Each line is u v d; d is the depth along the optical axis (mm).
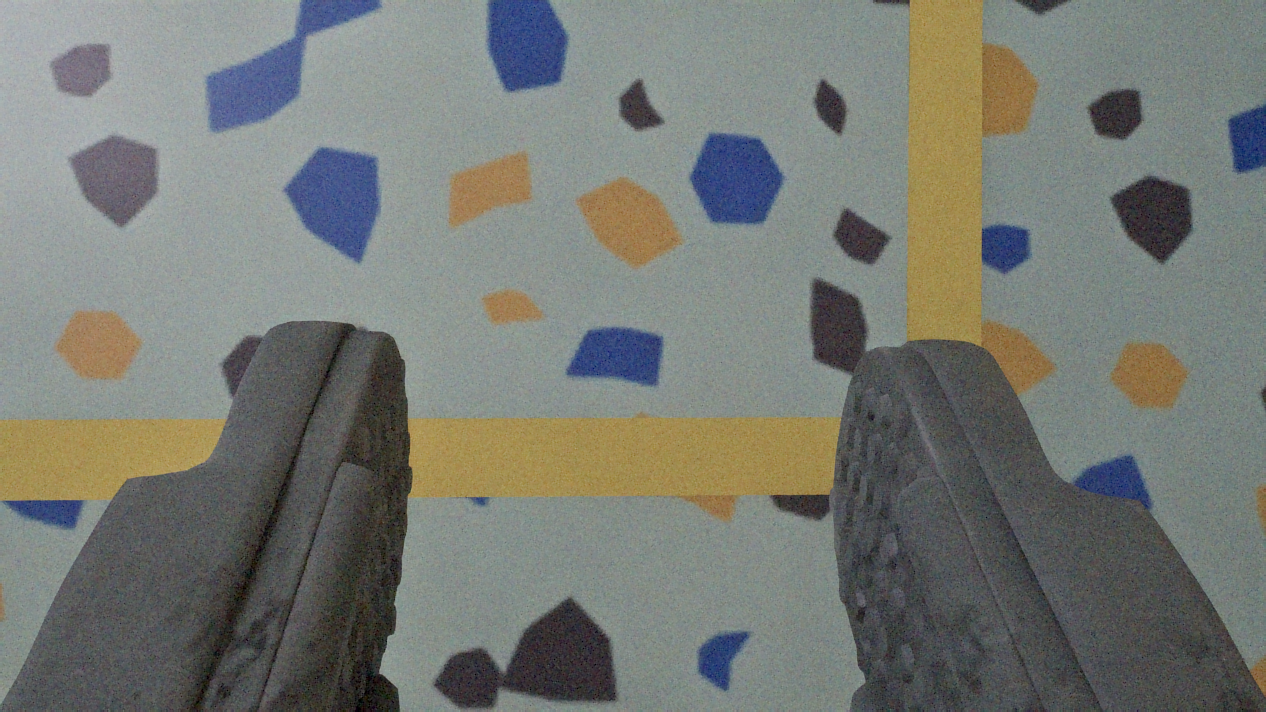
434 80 258
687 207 259
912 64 264
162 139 253
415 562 249
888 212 262
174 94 254
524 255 256
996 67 266
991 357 95
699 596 252
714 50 262
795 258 259
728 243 259
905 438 88
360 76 257
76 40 253
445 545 250
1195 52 269
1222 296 265
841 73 264
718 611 252
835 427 257
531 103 259
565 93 259
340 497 74
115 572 65
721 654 251
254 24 256
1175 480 261
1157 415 262
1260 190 268
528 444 252
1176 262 265
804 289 259
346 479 76
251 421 80
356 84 256
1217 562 260
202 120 254
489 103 258
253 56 255
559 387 254
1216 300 265
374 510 75
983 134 264
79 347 248
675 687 250
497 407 253
